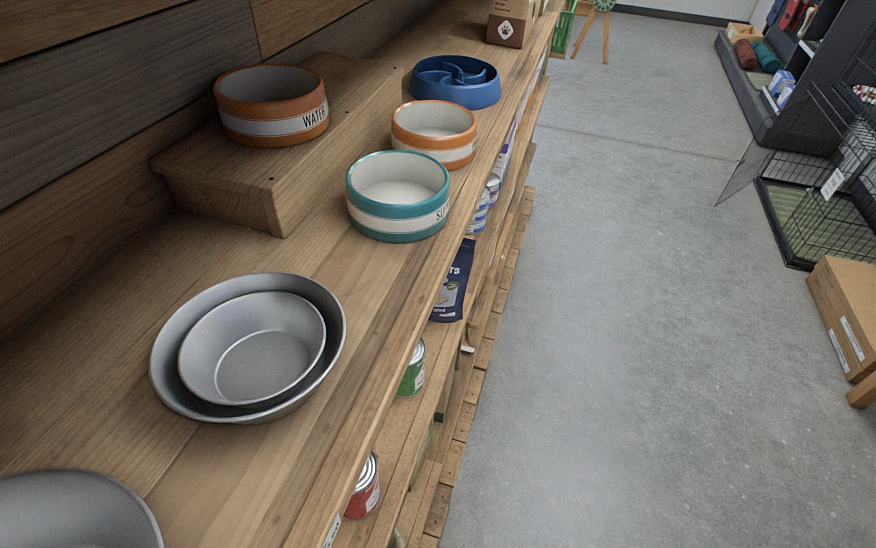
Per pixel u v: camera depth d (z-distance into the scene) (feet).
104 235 1.785
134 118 1.789
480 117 2.993
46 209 1.553
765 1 17.411
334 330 1.503
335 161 2.280
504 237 5.713
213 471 1.267
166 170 1.891
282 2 2.480
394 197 2.224
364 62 2.827
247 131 1.951
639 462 5.182
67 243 1.651
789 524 4.794
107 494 1.036
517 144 5.199
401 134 2.390
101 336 1.570
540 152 10.281
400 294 1.798
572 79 13.654
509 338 6.364
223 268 1.842
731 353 6.415
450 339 3.115
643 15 19.538
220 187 1.865
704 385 5.996
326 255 1.938
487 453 5.149
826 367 6.339
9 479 1.015
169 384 1.305
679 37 17.541
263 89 2.258
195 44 1.986
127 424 1.349
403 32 4.181
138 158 1.849
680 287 7.336
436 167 2.176
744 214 8.975
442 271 1.912
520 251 7.738
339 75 2.653
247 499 1.220
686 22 19.209
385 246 2.001
